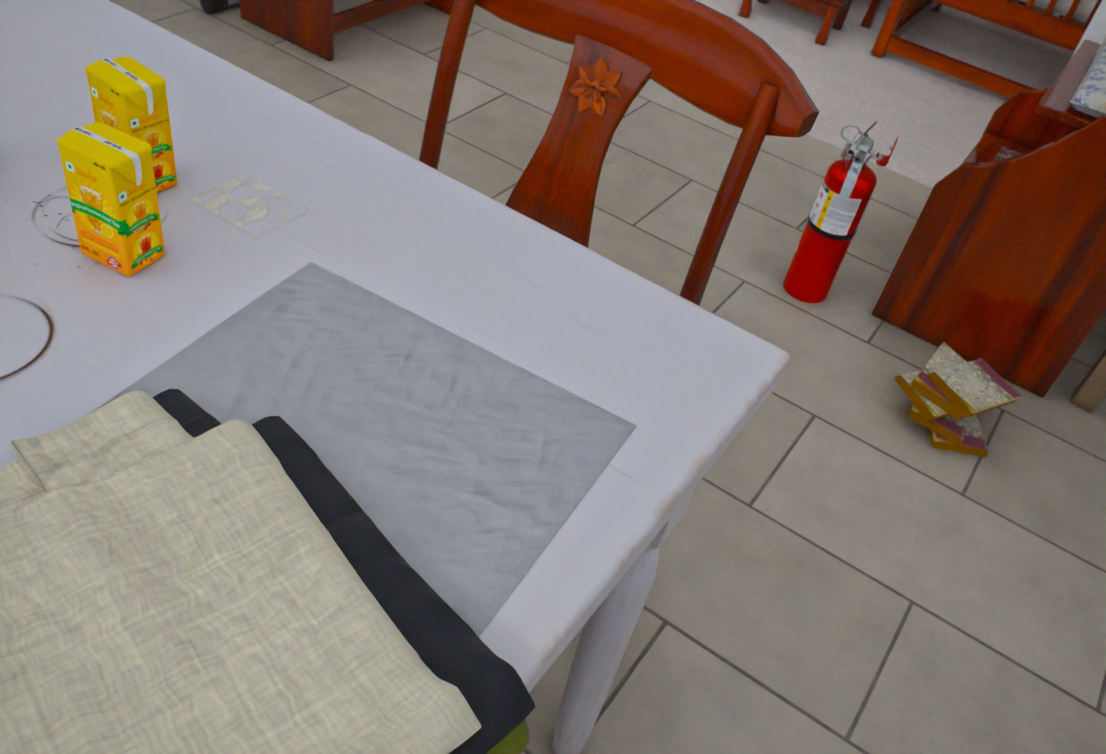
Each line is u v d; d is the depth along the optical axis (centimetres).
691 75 97.0
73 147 69.3
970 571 160.6
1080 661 150.3
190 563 54.5
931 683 143.2
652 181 240.4
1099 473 183.8
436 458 66.2
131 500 57.1
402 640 52.7
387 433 67.3
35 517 55.2
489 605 58.1
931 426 181.2
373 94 252.3
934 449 181.9
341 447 65.7
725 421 73.5
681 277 211.4
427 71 266.7
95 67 78.2
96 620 50.9
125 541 54.5
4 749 45.4
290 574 54.7
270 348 71.9
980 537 166.8
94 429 62.1
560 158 105.7
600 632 103.9
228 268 78.2
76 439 61.3
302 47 265.1
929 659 146.3
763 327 202.3
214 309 74.3
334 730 48.2
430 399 70.4
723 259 219.1
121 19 107.8
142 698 48.4
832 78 305.1
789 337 201.1
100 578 52.3
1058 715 142.3
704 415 73.7
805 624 147.7
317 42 260.7
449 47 108.6
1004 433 188.4
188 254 78.8
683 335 80.6
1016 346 195.8
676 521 91.8
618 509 65.4
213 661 50.4
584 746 127.8
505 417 70.2
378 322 75.9
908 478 175.0
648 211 229.6
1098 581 163.3
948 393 177.2
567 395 72.9
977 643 149.9
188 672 49.7
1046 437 189.4
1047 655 150.2
